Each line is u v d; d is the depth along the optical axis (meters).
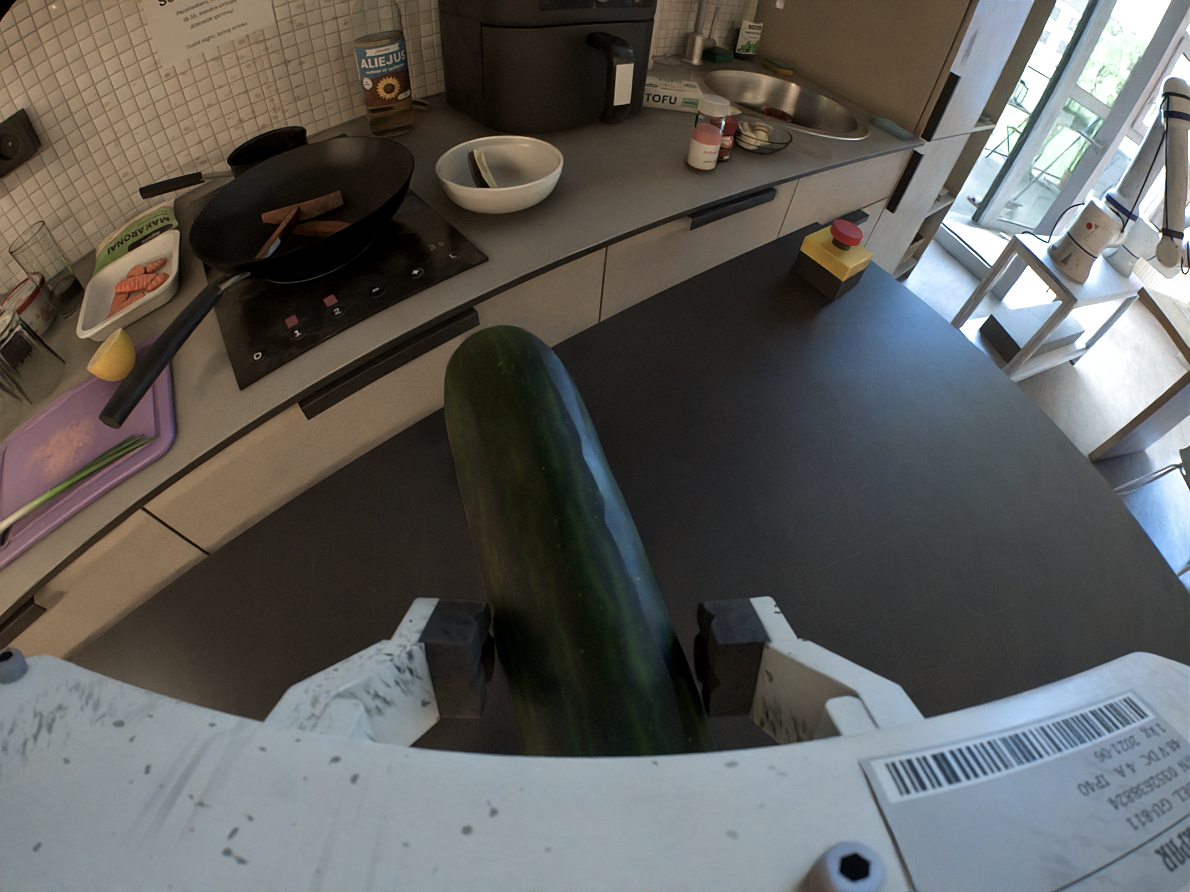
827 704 0.061
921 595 0.368
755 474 0.416
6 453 0.315
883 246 1.427
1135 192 1.006
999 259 1.440
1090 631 0.354
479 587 0.346
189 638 0.294
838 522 0.398
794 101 1.060
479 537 0.103
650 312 0.507
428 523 0.368
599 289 0.643
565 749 0.077
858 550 0.386
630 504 0.391
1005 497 0.429
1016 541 0.403
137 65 0.380
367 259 0.490
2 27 0.176
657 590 0.098
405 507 0.372
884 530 0.398
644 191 0.609
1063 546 0.404
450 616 0.086
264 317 0.437
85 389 0.369
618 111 0.626
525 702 0.085
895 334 0.537
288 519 0.356
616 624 0.085
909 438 0.455
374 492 0.376
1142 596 0.377
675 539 0.379
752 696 0.083
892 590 0.369
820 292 0.560
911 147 0.922
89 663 0.262
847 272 0.513
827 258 0.524
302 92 0.610
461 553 0.358
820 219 0.943
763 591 0.363
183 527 0.412
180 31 0.391
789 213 0.833
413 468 0.390
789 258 0.590
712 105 0.558
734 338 0.499
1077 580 0.384
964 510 0.416
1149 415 1.331
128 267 0.466
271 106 0.591
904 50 0.839
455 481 0.388
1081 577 0.386
